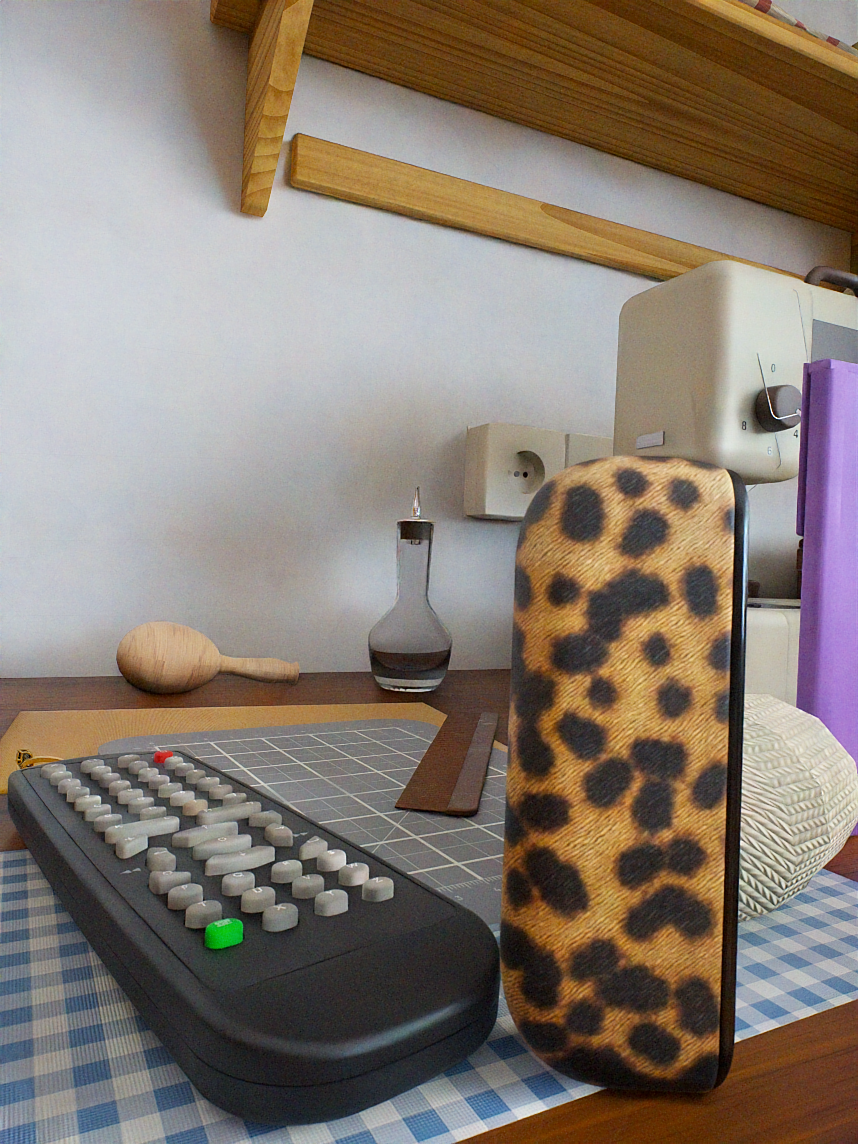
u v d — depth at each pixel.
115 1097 0.132
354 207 0.673
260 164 0.596
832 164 0.784
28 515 0.571
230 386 0.631
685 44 0.617
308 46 0.640
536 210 0.733
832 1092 0.143
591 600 0.138
